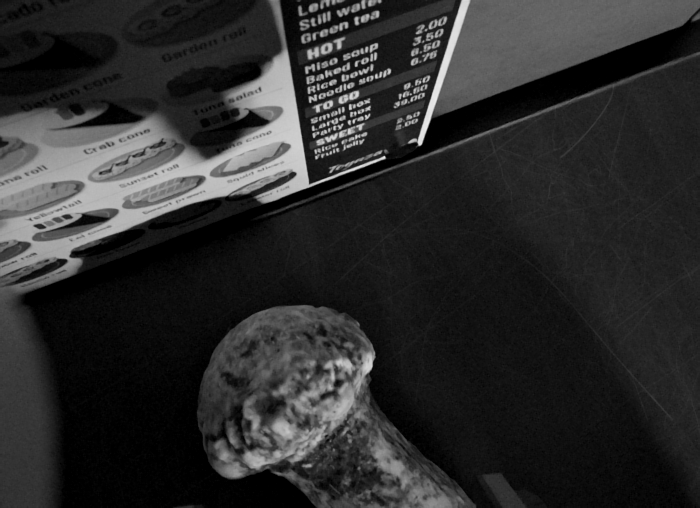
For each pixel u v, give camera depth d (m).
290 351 0.250
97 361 0.313
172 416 0.310
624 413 0.314
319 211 0.326
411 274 0.322
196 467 0.306
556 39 0.302
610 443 0.312
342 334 0.262
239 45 0.175
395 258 0.323
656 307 0.322
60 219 0.239
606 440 0.312
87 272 0.367
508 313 0.320
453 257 0.324
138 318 0.316
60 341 0.314
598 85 0.399
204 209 0.289
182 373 0.313
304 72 0.203
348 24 0.186
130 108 0.184
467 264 0.323
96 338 0.315
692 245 0.327
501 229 0.326
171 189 0.252
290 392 0.245
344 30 0.188
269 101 0.213
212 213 0.298
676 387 0.316
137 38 0.155
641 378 0.316
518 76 0.330
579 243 0.326
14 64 0.147
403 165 0.331
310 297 0.319
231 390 0.253
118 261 0.370
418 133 0.301
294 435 0.245
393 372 0.315
